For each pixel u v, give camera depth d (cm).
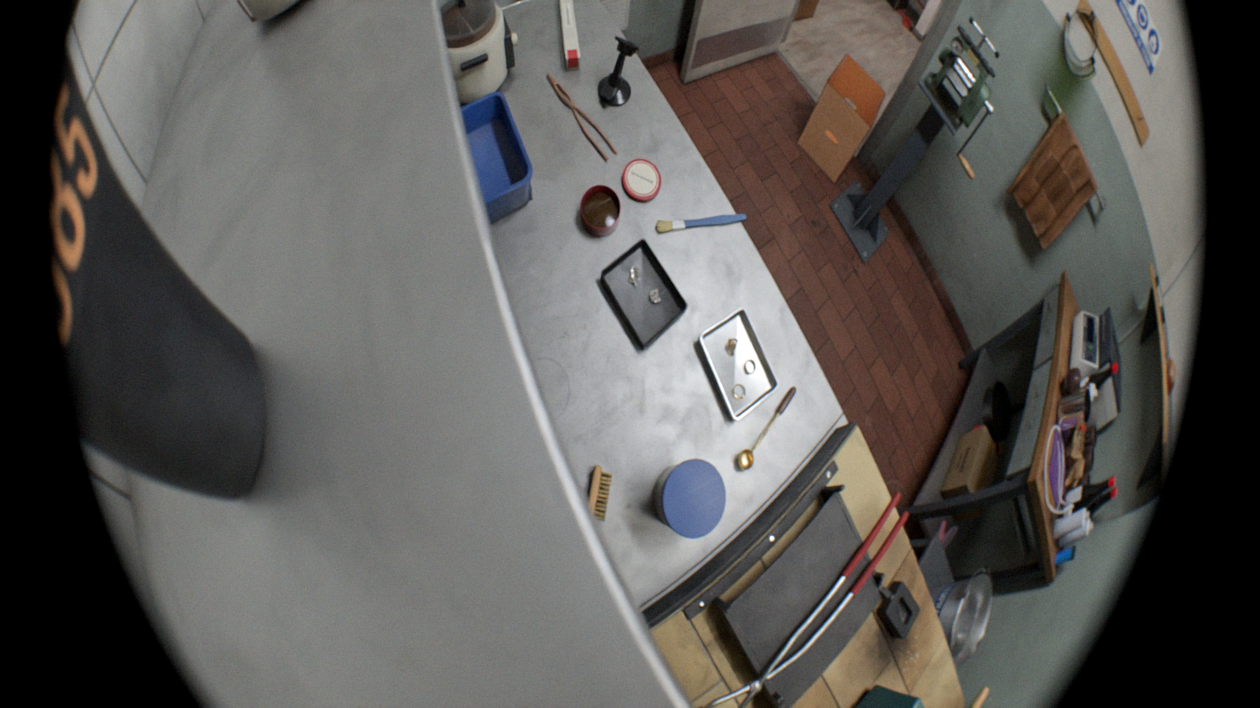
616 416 51.1
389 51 11.8
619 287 60.0
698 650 31.3
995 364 130.6
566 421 49.9
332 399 6.4
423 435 6.6
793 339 59.2
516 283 58.5
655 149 74.4
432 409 6.9
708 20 188.6
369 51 11.8
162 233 6.3
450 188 9.5
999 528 69.4
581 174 69.6
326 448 5.9
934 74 126.2
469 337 7.8
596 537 6.3
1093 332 49.7
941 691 19.0
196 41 12.1
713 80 221.8
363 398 6.7
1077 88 63.9
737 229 68.1
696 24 187.5
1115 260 48.2
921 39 316.9
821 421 52.7
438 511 6.0
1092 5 43.7
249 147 9.1
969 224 141.9
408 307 7.9
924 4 330.5
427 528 5.7
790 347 58.5
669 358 56.0
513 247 61.3
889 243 182.6
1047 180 87.0
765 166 195.2
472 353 7.7
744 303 61.5
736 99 216.7
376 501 5.7
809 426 52.3
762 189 187.7
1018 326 107.4
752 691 25.1
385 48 11.9
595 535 6.3
